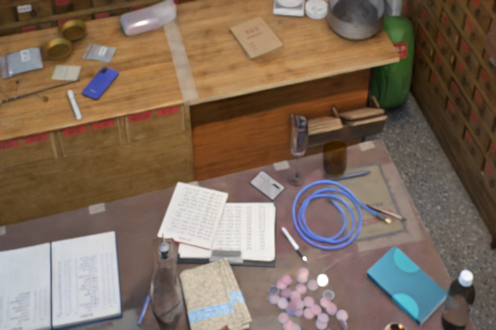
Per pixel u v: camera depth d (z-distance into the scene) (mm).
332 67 2922
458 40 3545
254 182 2394
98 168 2882
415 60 4043
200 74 2890
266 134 3234
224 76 2884
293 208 2319
